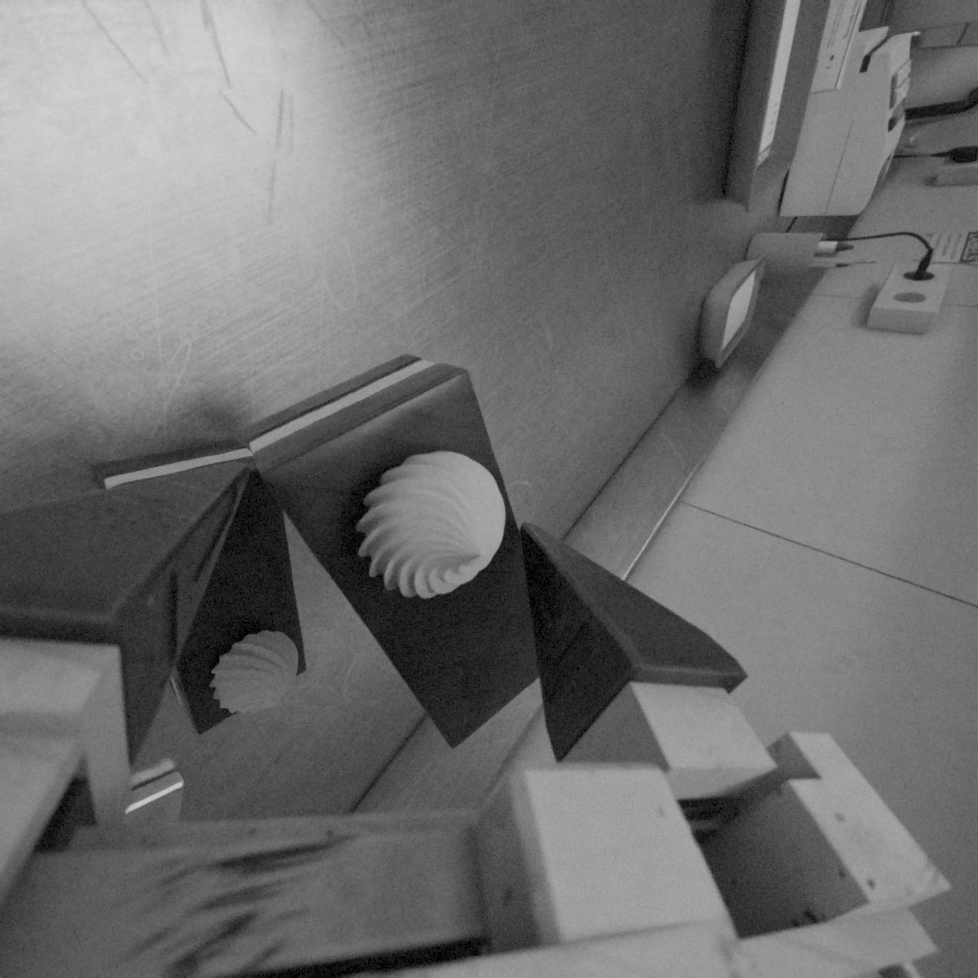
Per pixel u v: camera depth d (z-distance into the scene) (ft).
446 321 0.902
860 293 2.634
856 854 0.207
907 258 2.793
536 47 0.837
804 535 1.623
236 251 0.580
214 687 0.630
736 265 2.204
